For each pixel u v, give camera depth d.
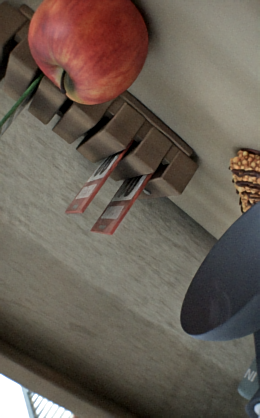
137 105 0.301
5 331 0.393
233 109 0.241
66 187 0.424
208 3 0.178
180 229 0.475
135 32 0.197
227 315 0.090
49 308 0.412
